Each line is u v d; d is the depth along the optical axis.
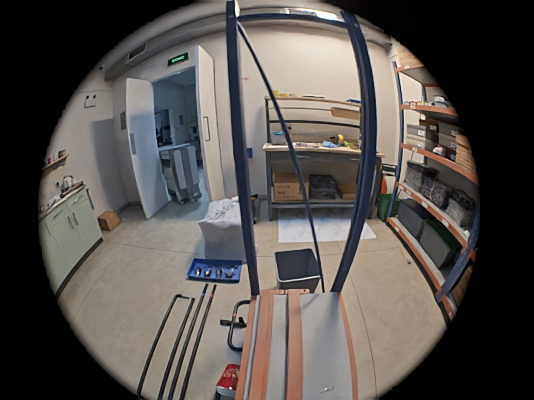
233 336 0.808
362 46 0.229
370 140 0.375
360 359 0.548
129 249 1.535
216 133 1.998
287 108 1.681
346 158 1.528
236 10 0.207
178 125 4.336
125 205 2.603
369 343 0.621
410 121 1.329
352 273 1.155
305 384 0.317
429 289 0.760
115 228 1.960
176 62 1.500
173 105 3.850
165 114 4.400
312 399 0.254
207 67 1.405
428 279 0.847
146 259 1.408
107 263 1.290
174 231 1.850
